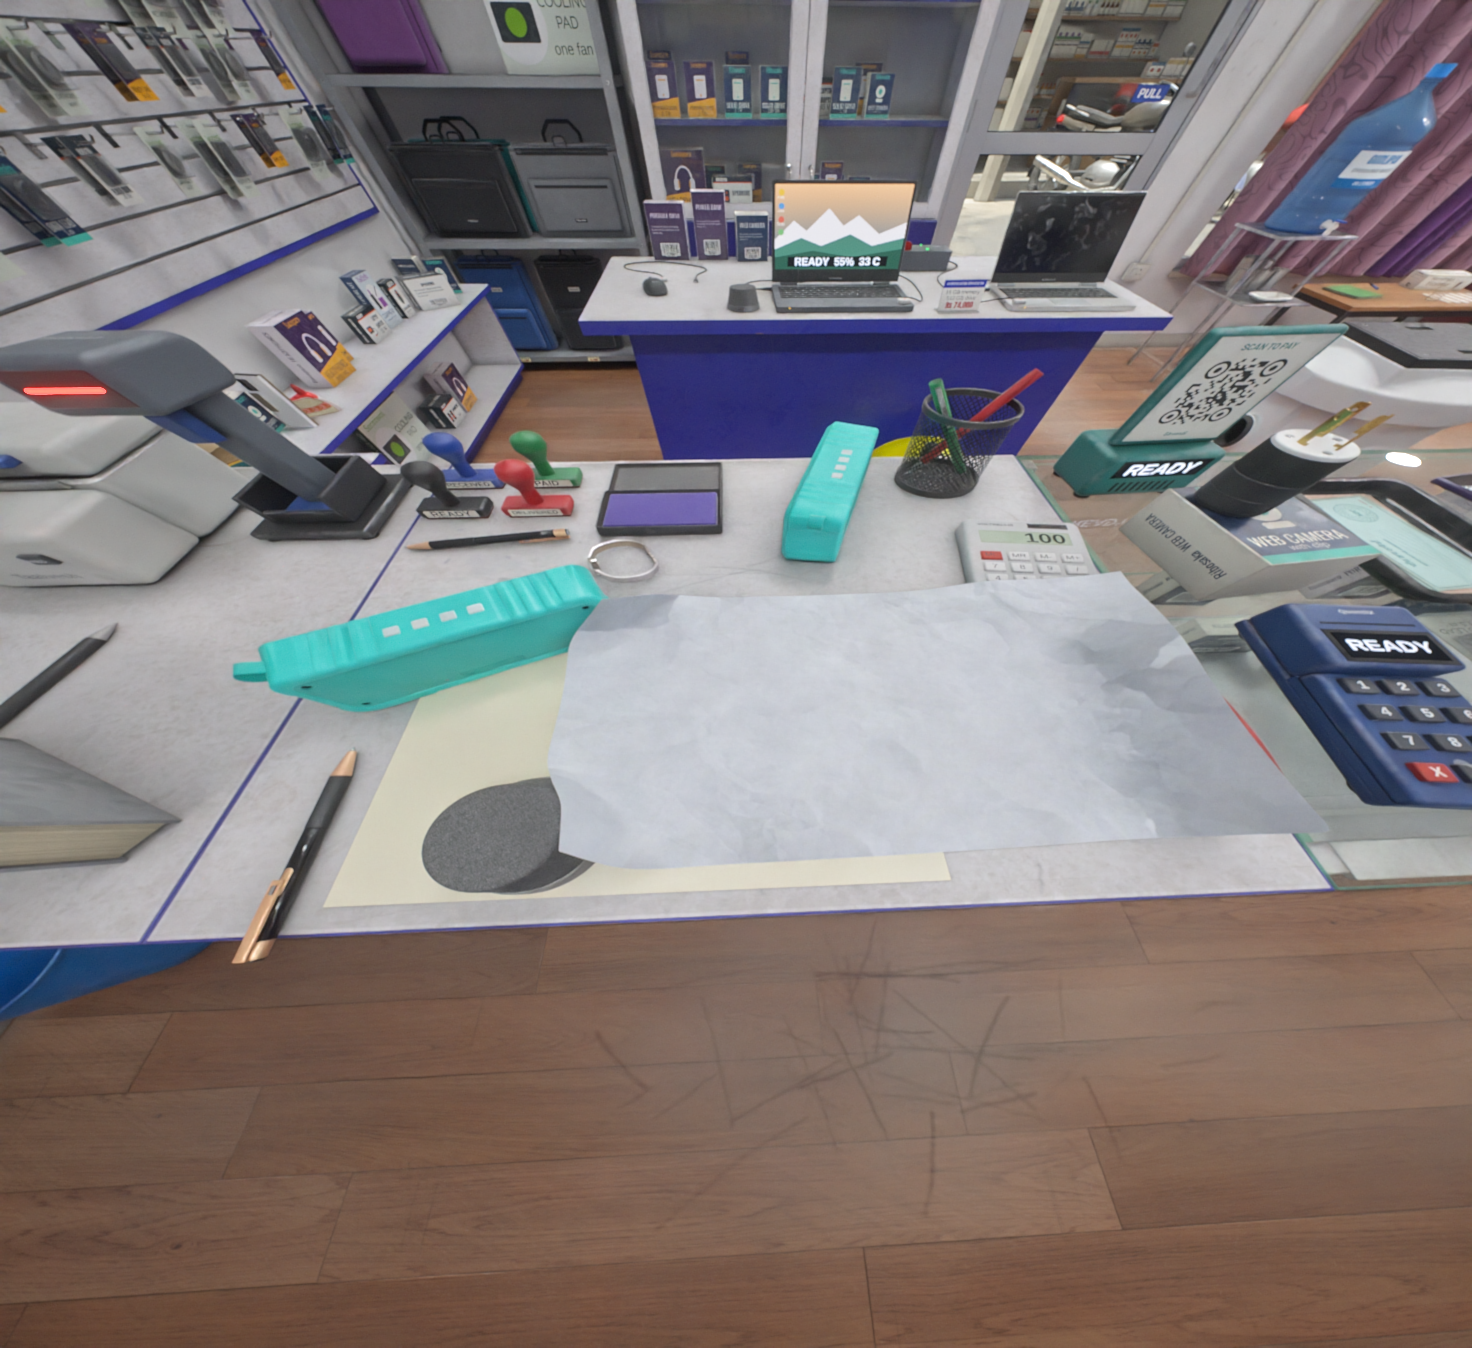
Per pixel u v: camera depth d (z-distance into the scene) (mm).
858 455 371
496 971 883
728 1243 683
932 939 920
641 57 1504
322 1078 789
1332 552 317
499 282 2180
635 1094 780
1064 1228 693
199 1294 652
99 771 271
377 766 274
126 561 342
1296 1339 634
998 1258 676
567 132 1848
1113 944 916
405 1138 747
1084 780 270
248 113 1235
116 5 1048
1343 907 959
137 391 259
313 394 1267
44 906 228
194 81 1118
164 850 244
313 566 380
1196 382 342
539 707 298
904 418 1409
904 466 470
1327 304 2196
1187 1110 772
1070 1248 682
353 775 270
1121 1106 774
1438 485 460
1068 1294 656
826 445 379
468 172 1781
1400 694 275
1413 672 282
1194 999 863
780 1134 752
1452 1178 727
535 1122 759
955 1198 711
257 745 282
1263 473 307
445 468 470
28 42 850
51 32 936
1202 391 351
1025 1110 771
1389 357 1292
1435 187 2033
